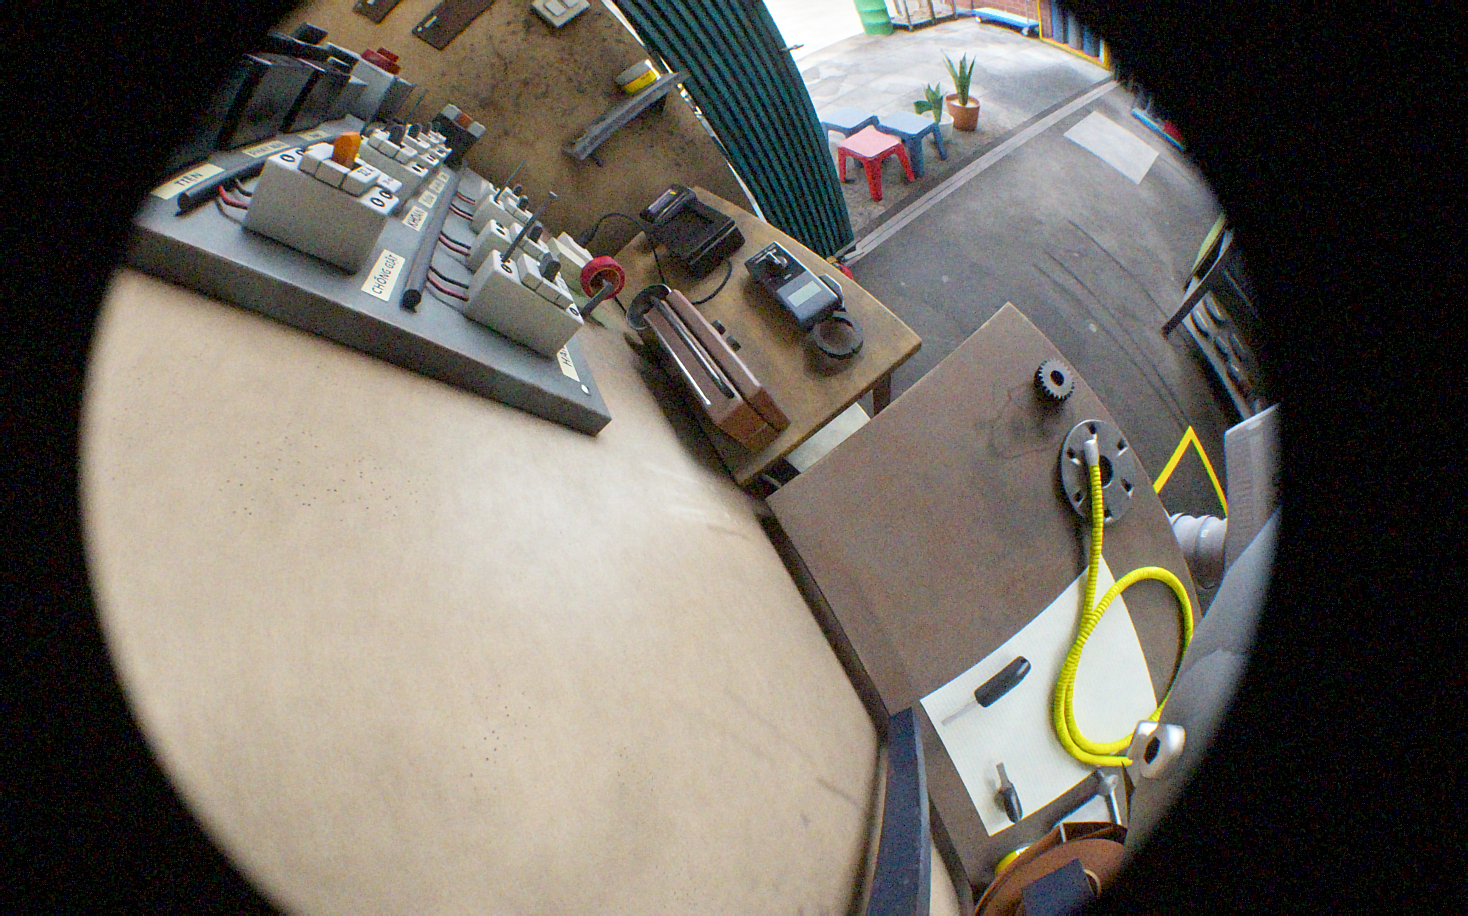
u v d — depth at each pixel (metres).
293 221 0.061
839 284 0.396
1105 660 0.151
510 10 0.202
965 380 0.315
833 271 0.428
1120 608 0.156
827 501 0.385
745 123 0.646
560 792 0.073
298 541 0.058
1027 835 0.115
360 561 0.074
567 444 0.209
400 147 0.124
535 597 0.122
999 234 0.881
